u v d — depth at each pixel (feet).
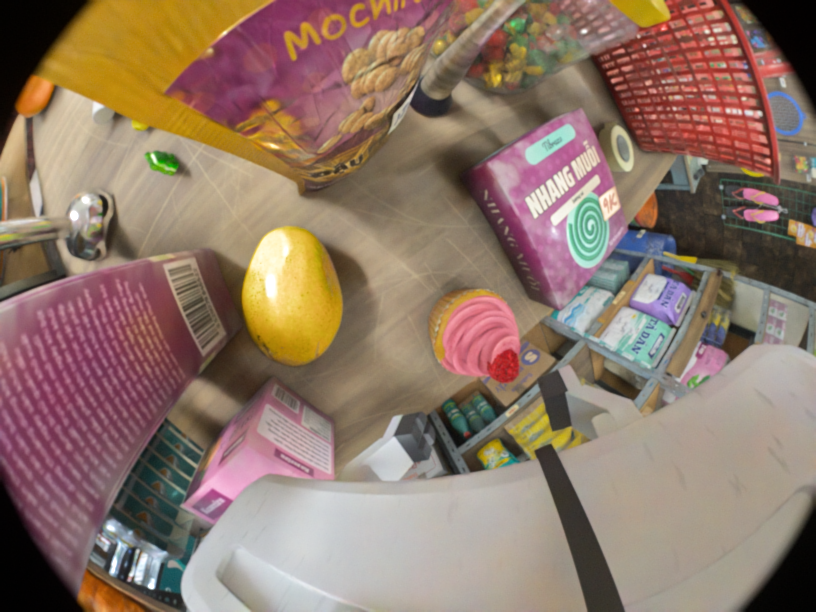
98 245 0.274
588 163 0.484
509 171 0.436
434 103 0.438
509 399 3.676
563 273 0.545
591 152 0.478
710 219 2.510
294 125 0.173
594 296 4.050
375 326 0.599
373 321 0.594
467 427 3.824
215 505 0.347
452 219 0.575
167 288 0.261
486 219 0.598
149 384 0.180
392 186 0.516
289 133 0.182
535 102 0.532
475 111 0.505
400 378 0.660
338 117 0.199
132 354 0.165
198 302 0.341
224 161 0.389
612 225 0.562
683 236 3.446
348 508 0.175
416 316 0.621
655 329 2.672
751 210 1.346
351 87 0.166
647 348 2.637
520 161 0.436
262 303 0.342
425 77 0.379
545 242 0.505
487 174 0.449
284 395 0.537
